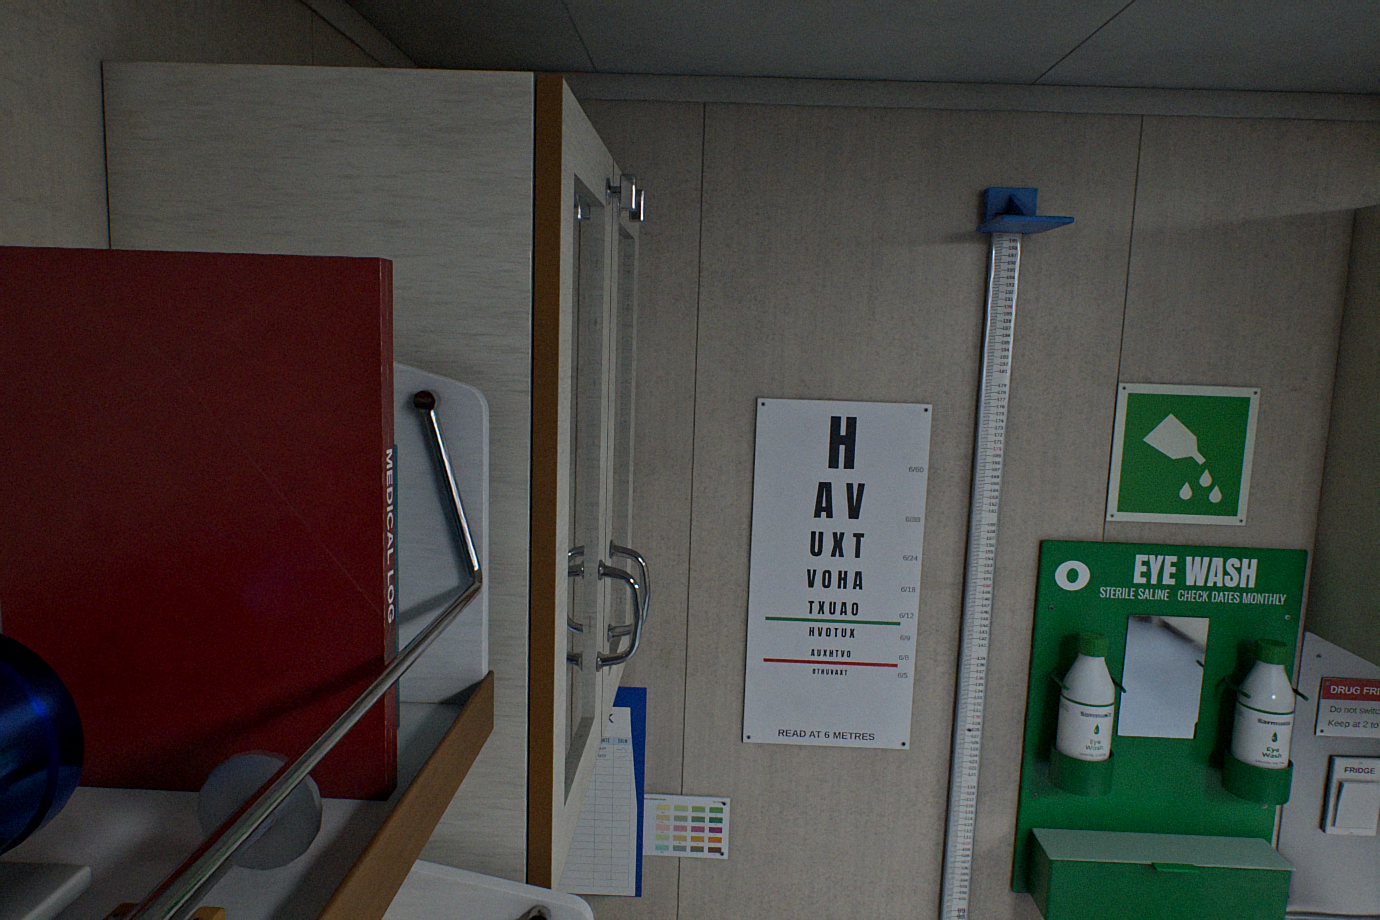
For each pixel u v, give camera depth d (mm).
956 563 1370
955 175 1298
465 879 684
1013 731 1402
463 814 711
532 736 703
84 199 637
